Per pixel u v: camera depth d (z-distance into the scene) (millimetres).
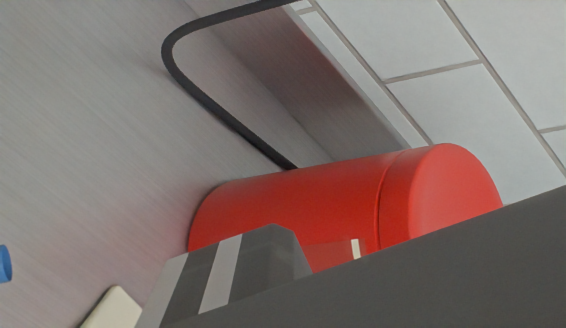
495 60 588
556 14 548
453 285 53
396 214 486
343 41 606
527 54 578
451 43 586
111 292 500
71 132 508
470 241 58
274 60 626
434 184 509
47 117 497
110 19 548
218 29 615
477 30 572
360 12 582
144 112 554
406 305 53
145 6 573
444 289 53
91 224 505
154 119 559
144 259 530
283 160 641
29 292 466
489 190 559
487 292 51
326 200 517
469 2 556
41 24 507
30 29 500
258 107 641
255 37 613
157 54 573
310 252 509
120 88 543
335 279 59
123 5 559
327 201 516
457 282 53
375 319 52
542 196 61
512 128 635
